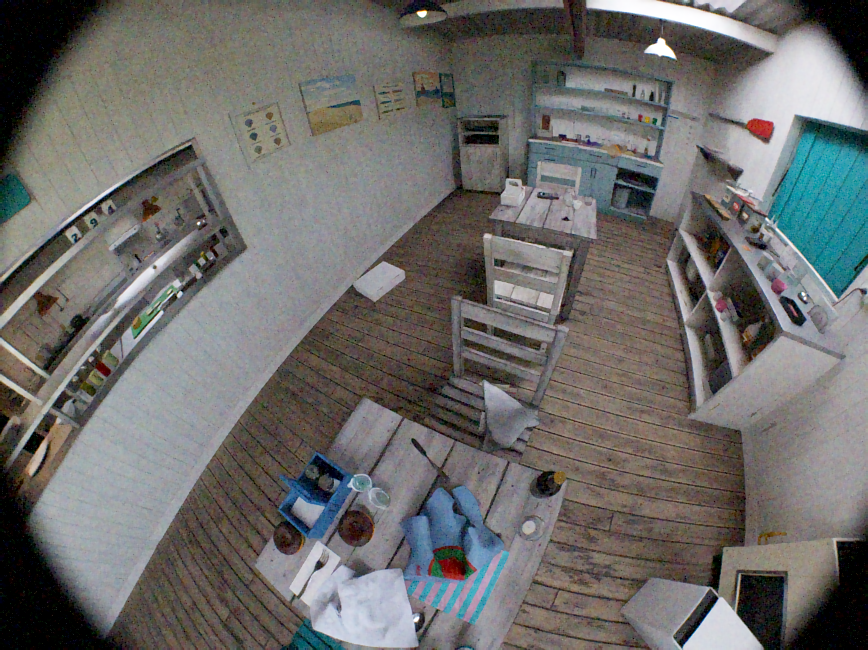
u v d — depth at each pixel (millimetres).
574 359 1702
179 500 1015
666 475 1045
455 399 1127
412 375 1757
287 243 1720
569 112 2707
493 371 1718
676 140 2217
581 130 2814
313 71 1295
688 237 1816
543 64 2351
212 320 1290
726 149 1489
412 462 680
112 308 681
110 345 1732
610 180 2741
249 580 786
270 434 1486
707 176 1952
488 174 3498
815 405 507
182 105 687
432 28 2085
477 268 2491
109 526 490
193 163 874
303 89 1288
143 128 560
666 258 2199
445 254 2706
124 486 661
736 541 617
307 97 1349
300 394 1707
